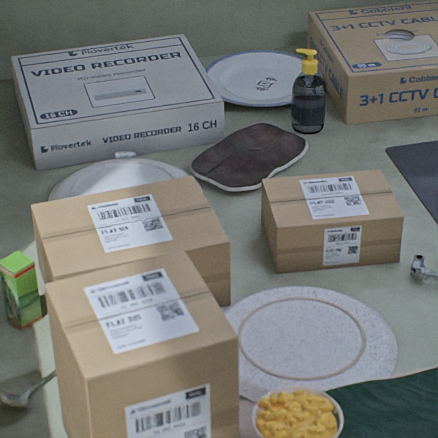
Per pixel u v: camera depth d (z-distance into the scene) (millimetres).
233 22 2323
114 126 1967
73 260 1551
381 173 1788
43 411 1473
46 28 2227
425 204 1870
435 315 1630
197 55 2346
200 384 1247
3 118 2134
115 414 1222
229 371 1254
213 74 2236
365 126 2095
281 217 1687
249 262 1742
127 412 1227
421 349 1568
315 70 2014
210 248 1581
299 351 1540
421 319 1623
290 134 2028
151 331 1239
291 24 2359
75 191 1882
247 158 1969
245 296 1671
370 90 2066
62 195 1874
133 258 1554
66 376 1309
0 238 1803
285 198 1731
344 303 1629
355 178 1777
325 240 1691
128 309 1272
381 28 2210
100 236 1599
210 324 1248
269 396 1426
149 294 1295
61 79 2077
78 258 1555
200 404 1265
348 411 1459
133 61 2137
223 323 1250
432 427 1436
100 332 1239
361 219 1681
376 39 2168
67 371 1291
